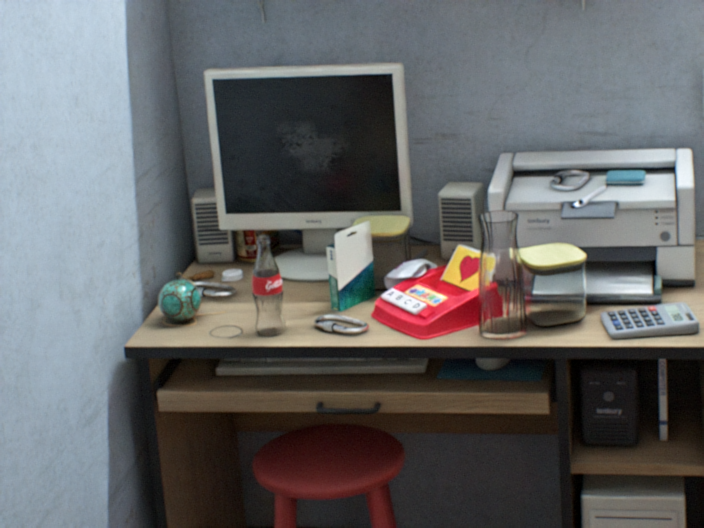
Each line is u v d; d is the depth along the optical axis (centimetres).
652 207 281.0
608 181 289.6
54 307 254.8
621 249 285.0
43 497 249.7
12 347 238.4
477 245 306.2
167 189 313.2
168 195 313.8
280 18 312.1
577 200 283.5
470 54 307.8
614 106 306.2
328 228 304.6
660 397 278.5
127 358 288.9
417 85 311.6
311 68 295.4
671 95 303.7
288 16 311.7
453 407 273.4
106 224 278.8
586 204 280.8
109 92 281.2
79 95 266.8
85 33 270.1
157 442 286.8
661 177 293.2
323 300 292.4
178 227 320.0
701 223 310.5
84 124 268.9
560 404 271.0
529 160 302.1
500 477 335.0
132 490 290.9
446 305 273.4
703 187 308.2
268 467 294.0
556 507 334.9
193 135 322.9
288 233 326.0
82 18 268.8
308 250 311.6
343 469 291.2
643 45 301.6
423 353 268.3
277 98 298.0
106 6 280.4
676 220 281.7
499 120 310.9
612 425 277.5
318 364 286.4
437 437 334.6
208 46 316.4
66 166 260.6
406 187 299.2
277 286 274.6
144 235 299.0
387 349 269.2
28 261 244.7
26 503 243.2
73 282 263.0
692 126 304.8
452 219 305.3
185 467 303.0
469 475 336.1
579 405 297.2
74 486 262.7
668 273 284.9
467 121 312.1
